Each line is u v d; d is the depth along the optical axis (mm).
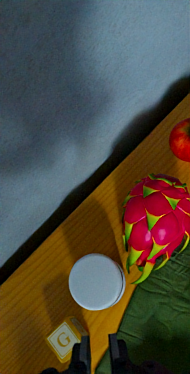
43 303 455
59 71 312
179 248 439
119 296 397
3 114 296
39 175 412
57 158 416
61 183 471
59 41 287
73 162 455
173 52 456
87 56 328
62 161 431
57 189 475
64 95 342
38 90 308
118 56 367
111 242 463
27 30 255
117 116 461
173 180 391
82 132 419
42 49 279
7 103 291
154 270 436
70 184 496
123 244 458
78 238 475
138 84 444
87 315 437
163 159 488
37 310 453
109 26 322
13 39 251
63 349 391
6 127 310
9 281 476
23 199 423
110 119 451
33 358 433
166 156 489
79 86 351
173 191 377
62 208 535
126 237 396
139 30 363
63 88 333
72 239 476
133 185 484
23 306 459
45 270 470
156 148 496
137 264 418
